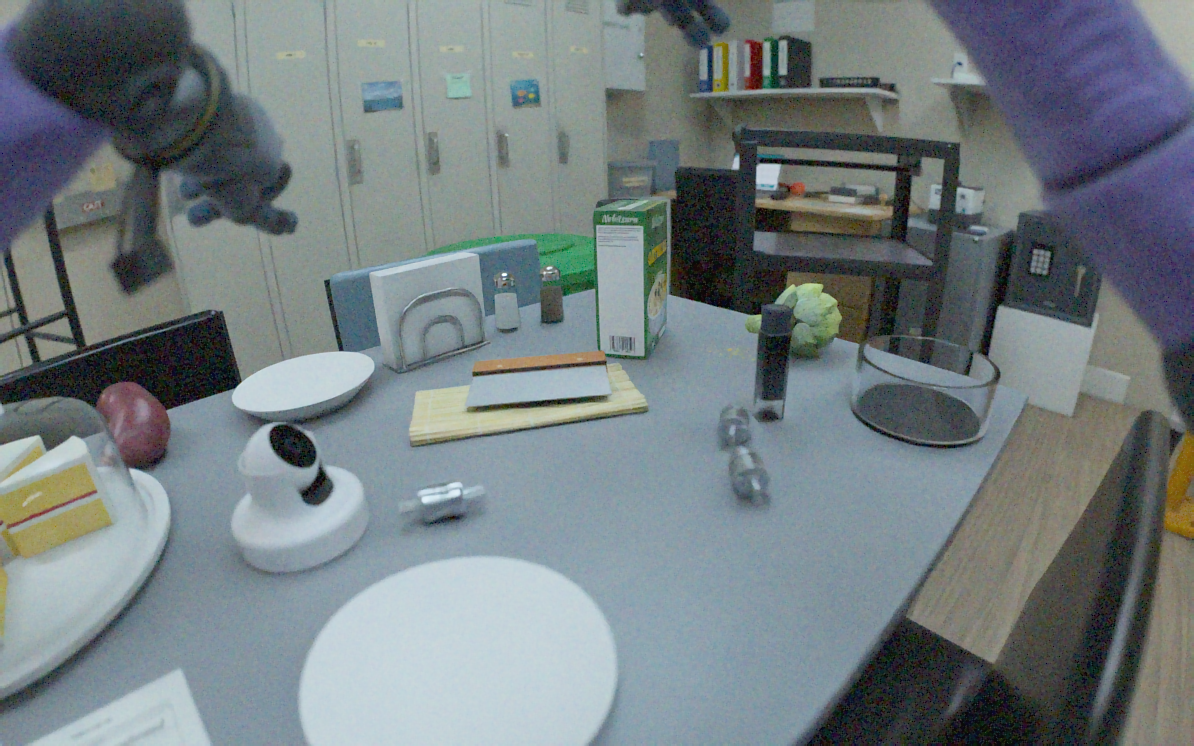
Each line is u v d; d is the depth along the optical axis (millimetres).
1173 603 1047
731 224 2586
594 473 478
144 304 1647
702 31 334
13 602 262
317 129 1622
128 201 170
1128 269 147
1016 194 2266
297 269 1720
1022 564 1291
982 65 159
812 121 2937
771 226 3252
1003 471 1711
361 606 316
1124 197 134
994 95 167
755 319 653
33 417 516
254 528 352
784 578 354
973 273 2021
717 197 2587
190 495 431
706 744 245
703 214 2693
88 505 346
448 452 512
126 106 138
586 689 271
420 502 402
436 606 331
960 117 2342
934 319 1641
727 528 405
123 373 608
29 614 257
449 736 245
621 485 461
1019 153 2192
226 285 1564
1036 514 1479
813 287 690
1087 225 153
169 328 651
